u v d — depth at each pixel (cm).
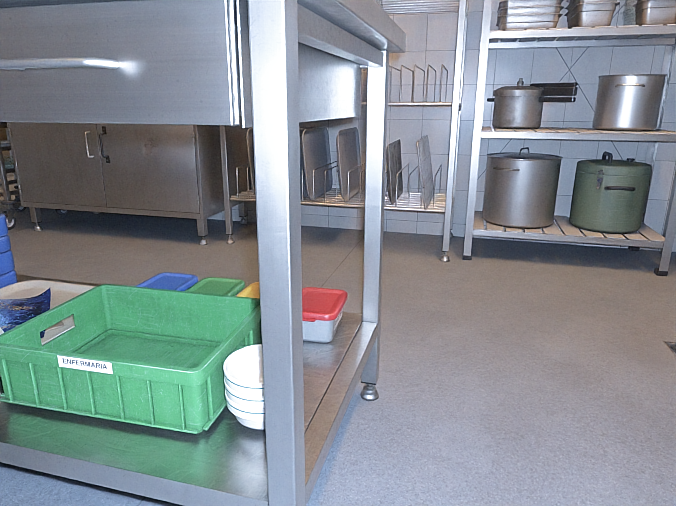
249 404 75.1
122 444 76.1
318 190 268.0
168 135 246.9
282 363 58.7
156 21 51.4
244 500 66.3
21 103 58.6
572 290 200.5
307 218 303.2
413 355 148.0
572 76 245.1
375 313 118.5
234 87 51.9
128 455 73.7
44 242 265.9
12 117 59.4
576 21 210.9
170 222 311.7
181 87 52.6
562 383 133.5
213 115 52.5
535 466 102.8
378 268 115.2
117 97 55.0
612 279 213.3
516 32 207.9
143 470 70.7
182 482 68.5
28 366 82.4
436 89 263.5
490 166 239.0
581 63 242.6
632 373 138.6
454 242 269.5
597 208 225.1
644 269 226.5
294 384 59.6
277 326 57.5
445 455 105.9
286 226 53.7
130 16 52.0
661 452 107.1
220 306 103.6
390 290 199.6
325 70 81.0
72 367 79.0
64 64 51.1
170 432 78.9
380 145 107.4
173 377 74.9
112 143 256.7
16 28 56.0
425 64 261.7
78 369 78.9
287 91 50.0
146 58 52.8
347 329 115.3
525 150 260.0
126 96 54.6
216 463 72.2
